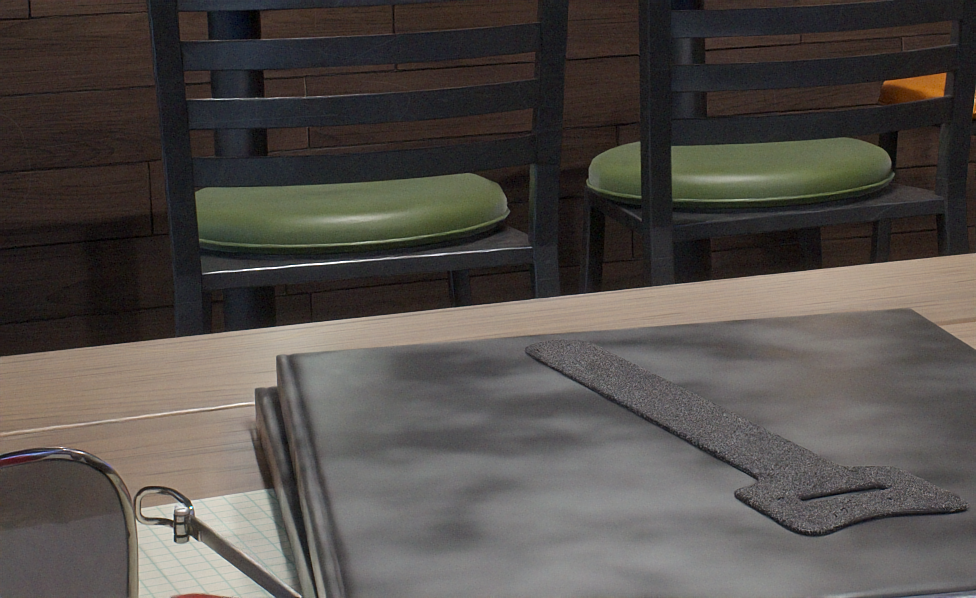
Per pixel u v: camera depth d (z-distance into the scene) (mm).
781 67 2854
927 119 2980
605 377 571
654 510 463
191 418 629
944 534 442
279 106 2618
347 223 2740
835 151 3111
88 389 667
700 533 447
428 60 2637
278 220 2745
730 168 2995
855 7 2865
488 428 530
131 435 614
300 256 2742
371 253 2747
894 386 557
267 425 577
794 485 474
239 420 625
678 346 606
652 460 499
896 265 811
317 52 2602
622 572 425
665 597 411
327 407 554
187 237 2665
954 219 3052
